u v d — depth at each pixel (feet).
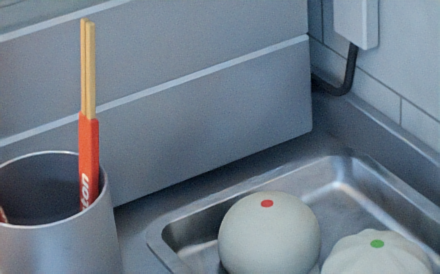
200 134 2.702
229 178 2.827
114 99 2.535
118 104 2.543
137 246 2.624
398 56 2.607
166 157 2.682
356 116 2.807
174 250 2.554
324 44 2.895
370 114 2.752
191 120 2.669
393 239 2.318
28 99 2.417
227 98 2.694
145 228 2.680
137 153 2.632
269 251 2.393
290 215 2.430
